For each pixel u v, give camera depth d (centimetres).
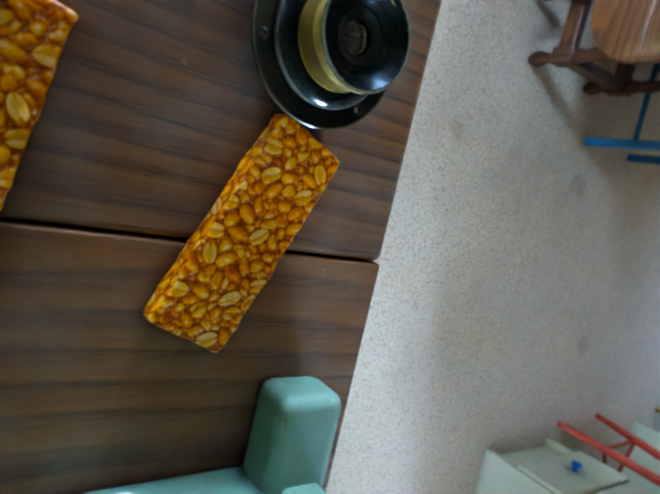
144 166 23.6
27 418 23.3
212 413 28.6
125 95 22.5
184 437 28.0
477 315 184.4
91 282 23.5
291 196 26.6
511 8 158.9
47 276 22.4
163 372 26.4
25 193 21.3
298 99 25.5
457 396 188.6
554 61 159.6
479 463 206.4
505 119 169.0
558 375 225.4
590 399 246.7
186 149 24.5
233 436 29.8
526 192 184.0
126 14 21.9
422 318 168.6
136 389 25.8
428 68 146.1
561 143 188.7
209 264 24.9
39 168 21.4
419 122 148.8
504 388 204.4
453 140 158.1
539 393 220.0
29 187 21.3
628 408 272.0
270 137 25.4
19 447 23.5
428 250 163.0
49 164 21.5
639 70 205.5
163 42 22.9
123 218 23.6
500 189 175.7
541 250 197.2
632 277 242.3
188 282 24.6
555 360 221.2
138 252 24.4
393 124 31.1
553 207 195.1
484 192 171.5
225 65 24.6
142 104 23.0
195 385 27.6
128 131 22.9
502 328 194.6
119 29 21.8
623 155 213.7
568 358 226.8
